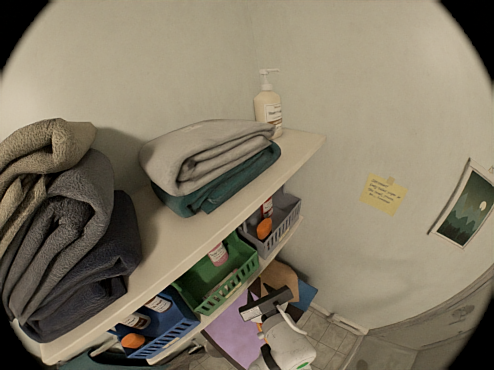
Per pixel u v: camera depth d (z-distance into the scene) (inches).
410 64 4.48
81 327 2.14
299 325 39.71
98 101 6.35
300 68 12.83
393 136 9.68
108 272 3.90
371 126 11.09
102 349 6.19
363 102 10.42
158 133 11.17
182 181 6.34
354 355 21.02
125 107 8.21
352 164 14.87
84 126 3.78
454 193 5.04
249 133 8.30
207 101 13.39
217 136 7.58
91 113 6.29
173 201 7.44
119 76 6.70
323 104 13.70
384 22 3.53
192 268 18.17
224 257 19.14
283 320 9.48
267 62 14.79
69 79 3.64
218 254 17.96
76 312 2.24
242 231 19.03
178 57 9.29
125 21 4.22
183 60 9.75
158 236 6.88
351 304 27.14
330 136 15.24
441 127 4.80
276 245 20.44
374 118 10.42
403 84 6.24
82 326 2.21
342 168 16.12
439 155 5.99
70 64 3.05
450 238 5.77
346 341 28.54
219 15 9.09
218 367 29.08
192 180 6.57
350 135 13.38
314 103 14.37
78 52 3.02
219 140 6.98
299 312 23.25
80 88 4.74
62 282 2.05
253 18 11.25
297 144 13.47
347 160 15.12
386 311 18.12
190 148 6.38
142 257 5.53
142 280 4.88
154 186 9.59
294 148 12.80
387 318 18.25
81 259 3.06
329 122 14.41
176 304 11.85
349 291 25.58
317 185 20.21
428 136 6.45
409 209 10.85
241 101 16.45
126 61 6.46
